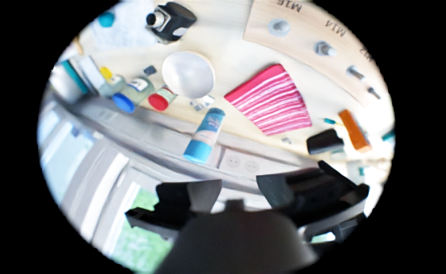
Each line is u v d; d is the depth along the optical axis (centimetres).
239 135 44.3
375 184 33.4
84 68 27.2
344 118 16.2
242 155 36.3
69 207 15.2
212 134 28.4
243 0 7.5
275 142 40.6
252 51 15.9
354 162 28.6
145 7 8.7
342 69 9.6
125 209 29.7
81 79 34.3
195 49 18.2
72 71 25.9
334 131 22.1
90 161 29.5
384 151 16.2
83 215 16.3
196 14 11.1
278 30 8.3
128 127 37.5
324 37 7.3
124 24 11.7
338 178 8.9
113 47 17.7
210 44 16.6
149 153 37.0
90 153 31.4
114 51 19.8
